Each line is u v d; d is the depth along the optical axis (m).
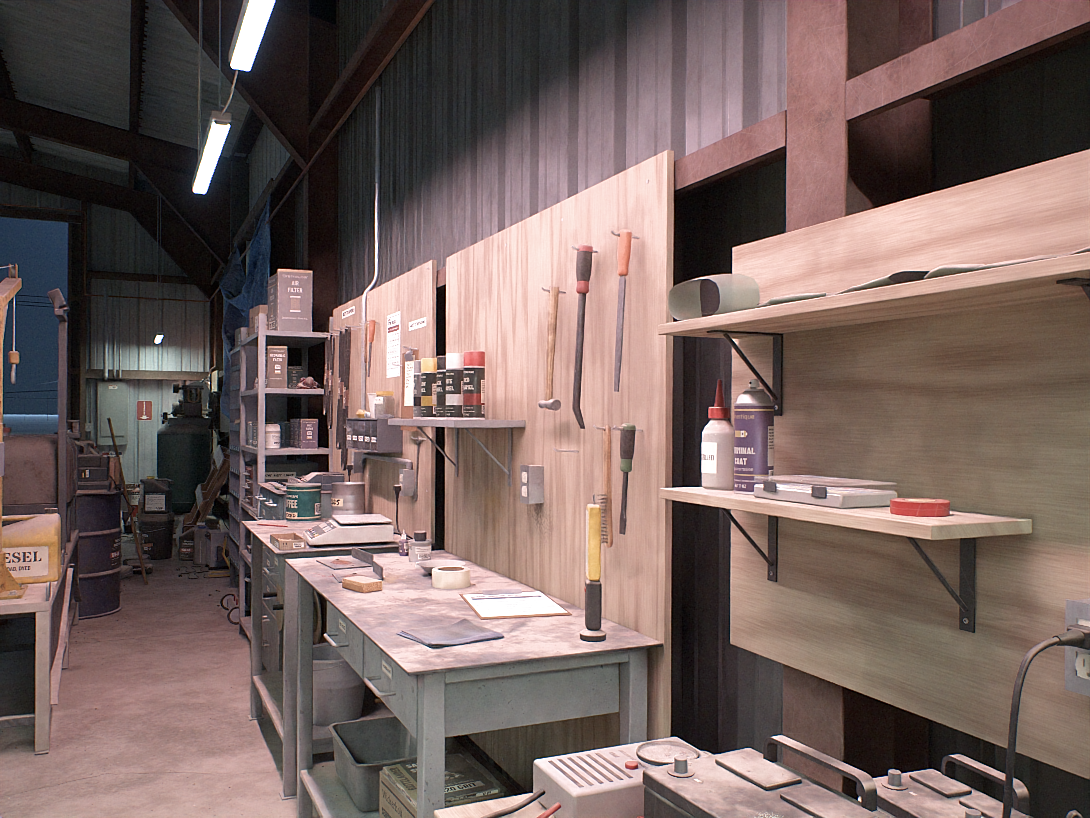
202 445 11.005
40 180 12.174
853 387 1.478
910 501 1.216
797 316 1.365
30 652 5.328
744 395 1.549
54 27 8.092
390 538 3.470
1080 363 1.127
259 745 3.846
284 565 3.330
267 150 9.224
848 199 1.621
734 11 2.135
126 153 10.082
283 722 3.334
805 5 1.614
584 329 2.336
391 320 4.029
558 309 2.477
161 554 8.765
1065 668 1.094
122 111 10.046
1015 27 1.232
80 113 10.341
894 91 1.426
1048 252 1.167
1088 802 1.346
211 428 11.230
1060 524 1.150
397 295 3.948
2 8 7.878
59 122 9.809
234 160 10.498
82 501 6.191
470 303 3.110
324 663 3.461
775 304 1.398
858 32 1.629
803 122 1.617
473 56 3.769
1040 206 1.177
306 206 6.084
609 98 2.687
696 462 2.271
